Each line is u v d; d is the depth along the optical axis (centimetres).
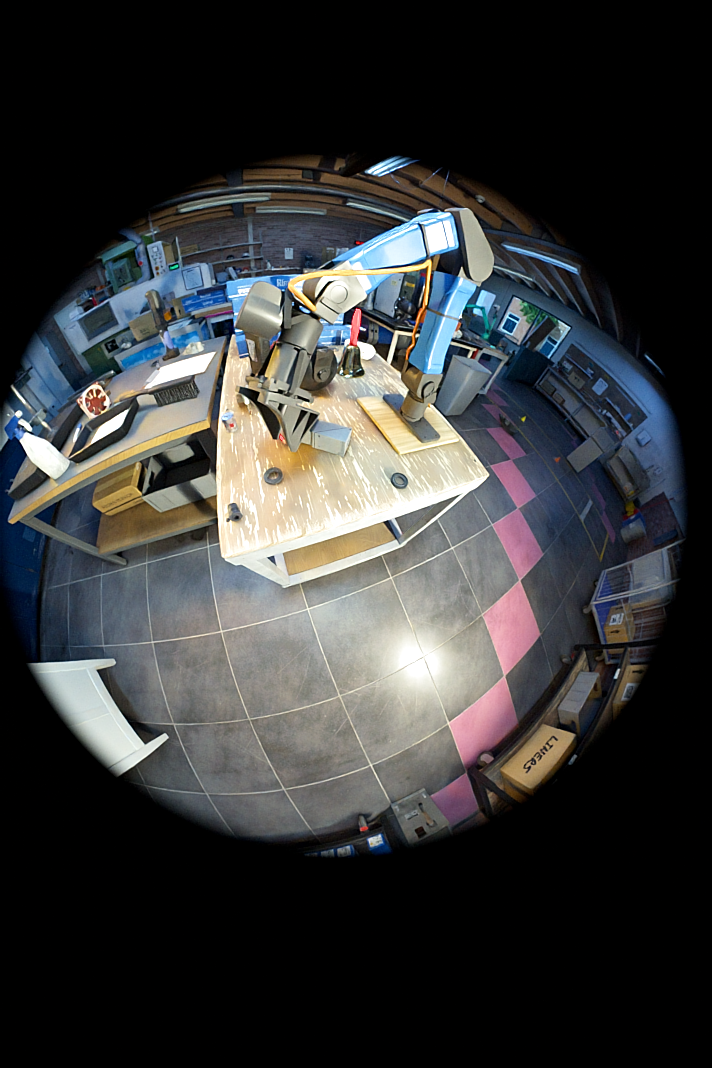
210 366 57.1
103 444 34.1
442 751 55.1
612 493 211.5
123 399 36.6
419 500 38.8
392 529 99.9
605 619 73.0
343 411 48.3
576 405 296.6
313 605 95.3
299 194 107.5
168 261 128.9
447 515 129.5
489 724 60.8
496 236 113.0
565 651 79.1
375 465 40.4
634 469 164.2
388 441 44.4
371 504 35.8
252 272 289.0
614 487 230.4
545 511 145.7
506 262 182.1
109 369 179.0
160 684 59.5
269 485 35.6
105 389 52.8
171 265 119.5
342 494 36.2
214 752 46.6
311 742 58.9
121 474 72.8
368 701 72.6
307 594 97.7
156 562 92.4
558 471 187.1
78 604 63.3
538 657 80.1
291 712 66.7
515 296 300.8
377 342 229.6
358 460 40.5
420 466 41.8
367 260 13.8
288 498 34.7
